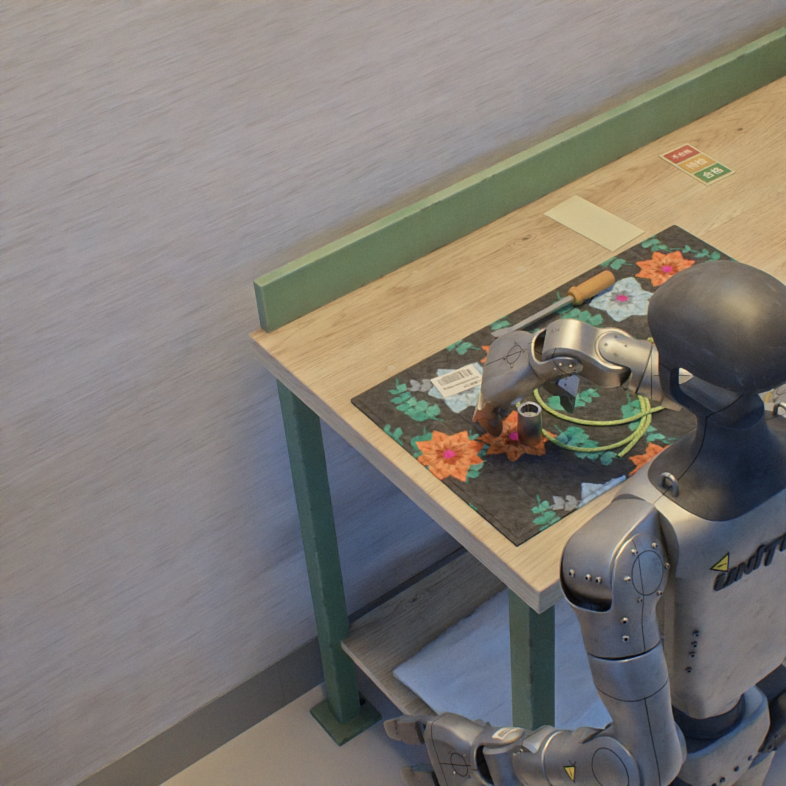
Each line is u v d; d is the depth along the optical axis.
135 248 1.852
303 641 2.481
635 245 2.063
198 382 2.033
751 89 2.362
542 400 1.826
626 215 2.128
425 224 2.052
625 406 1.807
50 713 2.184
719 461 1.281
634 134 2.236
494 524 1.670
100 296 1.855
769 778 2.361
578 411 1.806
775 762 2.383
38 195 1.726
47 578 2.043
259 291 1.928
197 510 2.161
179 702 2.358
